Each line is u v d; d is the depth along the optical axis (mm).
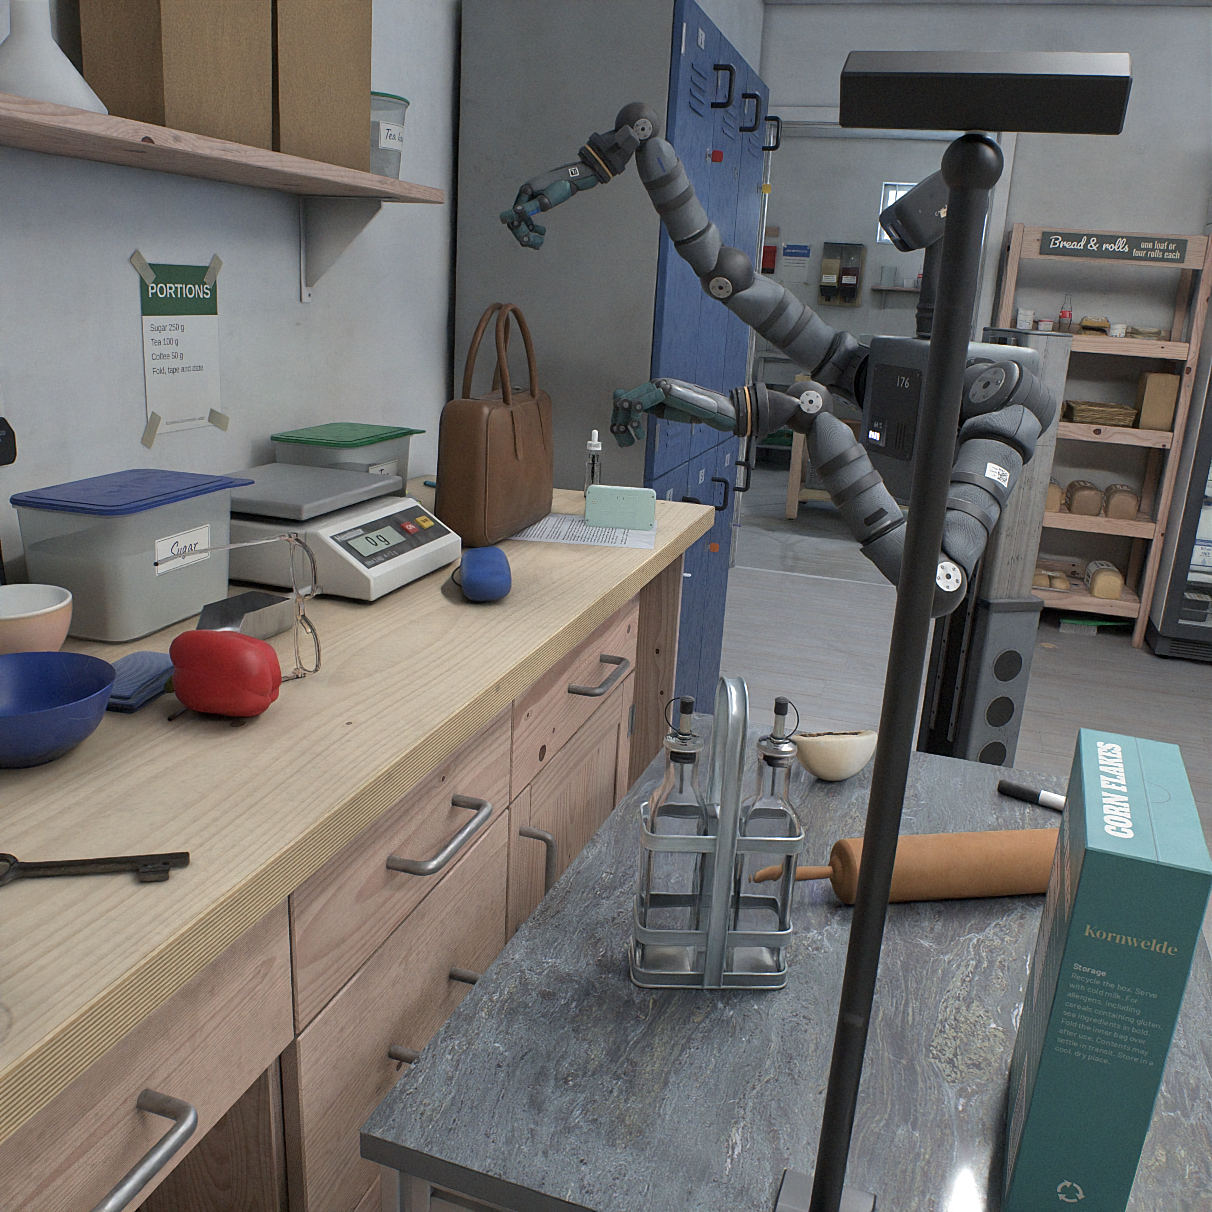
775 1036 836
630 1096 764
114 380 1280
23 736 755
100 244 1227
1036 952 770
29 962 570
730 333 2573
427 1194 725
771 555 5565
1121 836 586
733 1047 821
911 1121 753
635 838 1133
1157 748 712
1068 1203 626
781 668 3860
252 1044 741
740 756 831
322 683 995
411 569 1309
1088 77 448
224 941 649
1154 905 566
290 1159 839
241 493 1272
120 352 1283
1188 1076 809
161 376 1356
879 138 7991
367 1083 928
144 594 1075
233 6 1170
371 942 900
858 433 8100
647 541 1640
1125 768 677
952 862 1016
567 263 1997
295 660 1050
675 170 1508
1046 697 3715
